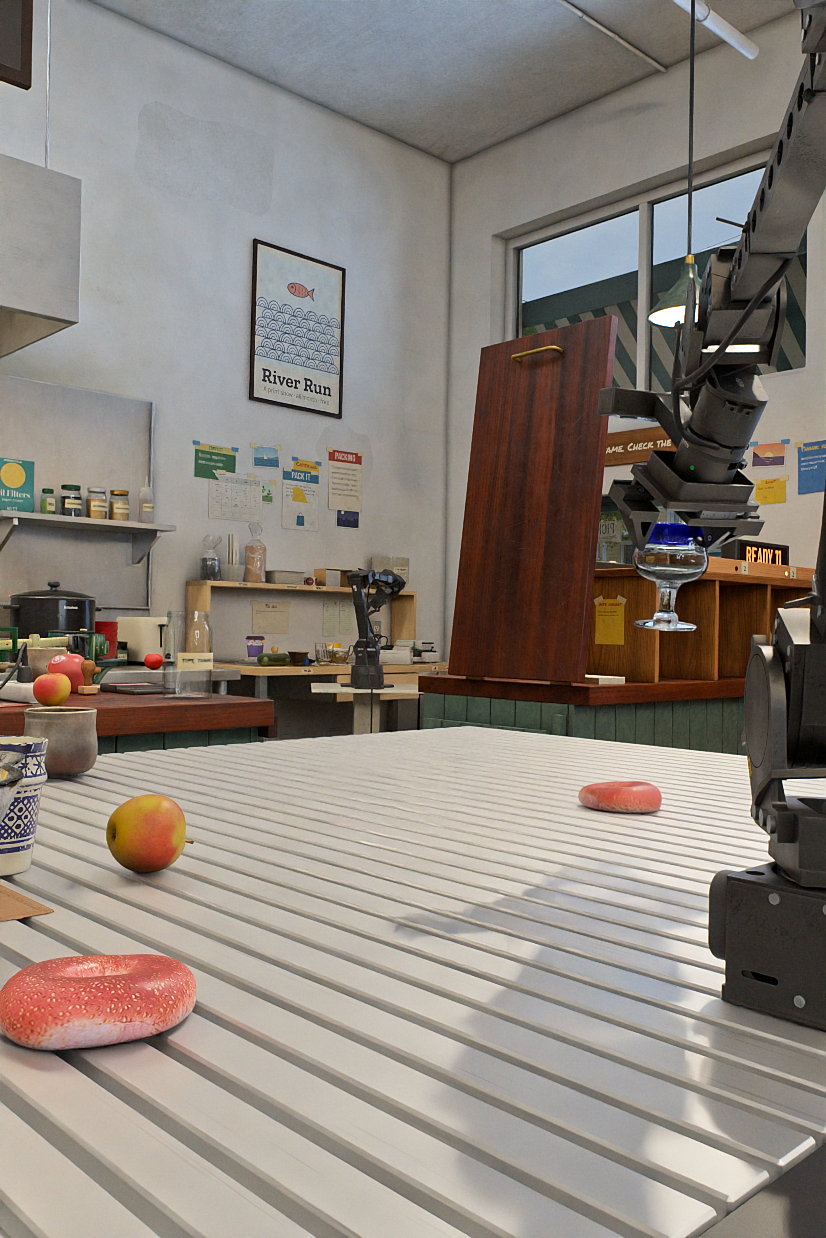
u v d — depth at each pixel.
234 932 0.654
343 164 5.052
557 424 2.799
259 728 2.012
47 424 4.040
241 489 4.657
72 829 0.973
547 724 2.745
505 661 2.817
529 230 5.268
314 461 4.941
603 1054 0.482
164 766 1.417
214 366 4.561
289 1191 0.356
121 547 4.256
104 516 4.031
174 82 4.417
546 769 1.450
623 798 1.101
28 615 3.523
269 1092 0.430
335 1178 0.364
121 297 4.256
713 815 1.104
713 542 1.007
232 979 0.574
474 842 0.943
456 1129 0.401
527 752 1.656
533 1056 0.471
